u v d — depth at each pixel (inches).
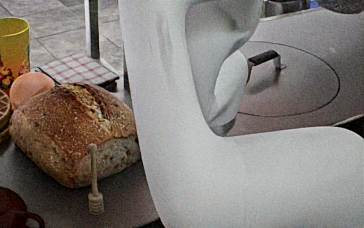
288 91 46.50
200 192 17.10
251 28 26.75
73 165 34.64
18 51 42.85
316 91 46.63
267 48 52.55
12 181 36.63
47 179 36.91
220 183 17.17
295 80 47.97
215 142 17.83
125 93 45.65
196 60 25.53
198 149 17.36
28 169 37.67
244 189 17.25
